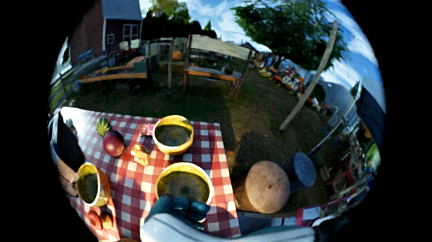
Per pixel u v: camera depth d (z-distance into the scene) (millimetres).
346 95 5184
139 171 209
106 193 91
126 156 222
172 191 195
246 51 1660
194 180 233
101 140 207
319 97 7977
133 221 95
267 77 6479
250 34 9217
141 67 1389
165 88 2192
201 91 2434
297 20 2863
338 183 727
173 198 74
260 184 505
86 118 215
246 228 531
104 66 2349
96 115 259
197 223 70
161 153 277
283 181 529
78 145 120
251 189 487
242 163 1265
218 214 184
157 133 282
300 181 564
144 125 323
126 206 118
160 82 2372
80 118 189
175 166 209
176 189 203
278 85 5832
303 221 154
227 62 6787
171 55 1581
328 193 805
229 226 158
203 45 1512
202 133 381
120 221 72
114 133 190
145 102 1670
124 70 1632
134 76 1462
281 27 4462
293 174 655
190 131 323
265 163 647
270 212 375
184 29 8424
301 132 2248
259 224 560
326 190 877
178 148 239
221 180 263
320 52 3902
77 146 104
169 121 318
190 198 87
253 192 471
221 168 293
